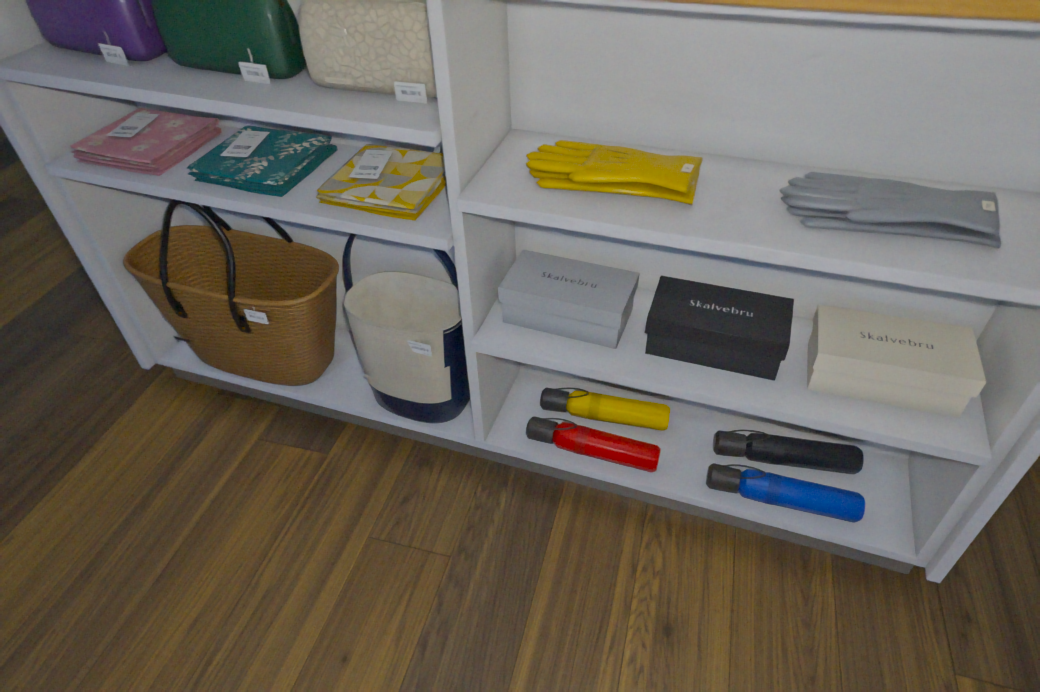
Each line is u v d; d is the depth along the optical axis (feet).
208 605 3.807
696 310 3.332
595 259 3.854
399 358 3.914
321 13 2.922
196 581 3.915
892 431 3.065
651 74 3.089
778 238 2.703
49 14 3.429
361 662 3.550
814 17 2.152
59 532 4.185
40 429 4.799
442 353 3.870
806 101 2.949
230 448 4.620
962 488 3.190
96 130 4.057
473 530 4.098
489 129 3.213
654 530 4.066
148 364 4.861
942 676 3.440
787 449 3.930
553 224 2.911
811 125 3.005
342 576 3.905
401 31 2.864
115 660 3.608
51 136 3.816
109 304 4.481
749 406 3.211
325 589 3.851
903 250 2.618
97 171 3.735
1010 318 3.085
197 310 4.210
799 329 3.579
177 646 3.647
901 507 3.808
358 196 3.311
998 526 4.042
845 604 3.713
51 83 3.373
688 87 3.072
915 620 3.644
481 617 3.704
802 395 3.237
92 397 5.011
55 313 5.738
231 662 3.575
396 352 3.890
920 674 3.448
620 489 4.215
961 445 3.000
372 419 4.465
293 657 3.581
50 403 4.979
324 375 4.693
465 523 4.135
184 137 3.822
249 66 3.199
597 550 3.979
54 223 6.770
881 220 2.627
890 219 2.622
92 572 3.981
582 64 3.164
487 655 3.556
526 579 3.858
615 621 3.669
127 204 4.353
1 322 5.668
